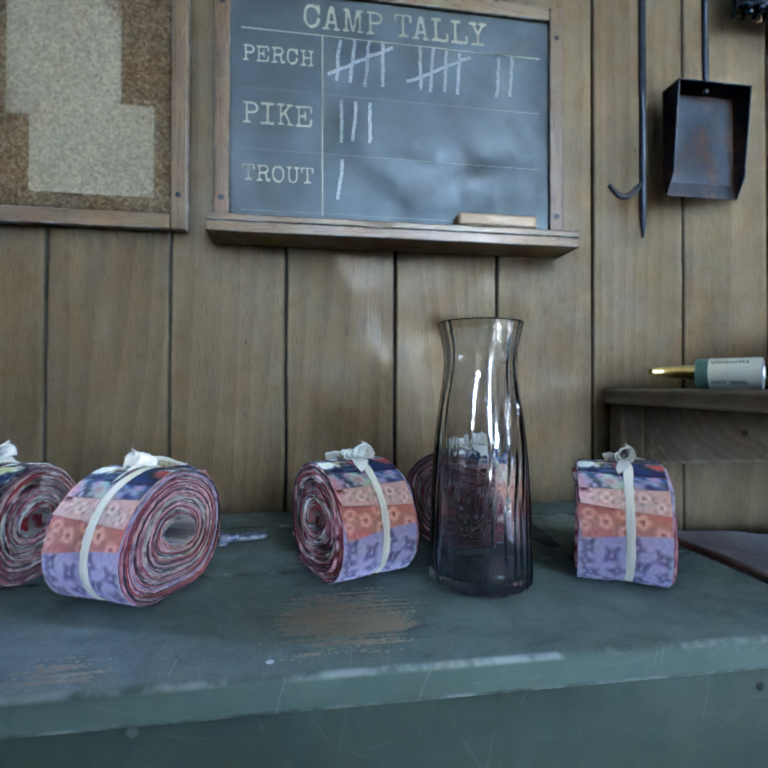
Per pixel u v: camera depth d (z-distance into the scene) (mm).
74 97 574
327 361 623
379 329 633
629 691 324
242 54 602
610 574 376
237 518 574
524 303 663
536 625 320
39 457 573
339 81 619
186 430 598
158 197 586
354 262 629
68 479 435
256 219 555
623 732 323
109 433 585
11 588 375
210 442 602
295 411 616
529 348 663
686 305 699
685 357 699
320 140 615
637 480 386
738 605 350
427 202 634
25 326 572
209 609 341
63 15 573
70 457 579
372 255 633
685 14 704
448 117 639
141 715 252
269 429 612
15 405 570
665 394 549
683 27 704
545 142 659
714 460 669
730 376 523
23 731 244
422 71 635
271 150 606
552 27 656
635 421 639
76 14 575
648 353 688
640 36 656
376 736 300
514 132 652
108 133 579
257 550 463
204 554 398
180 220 583
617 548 367
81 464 580
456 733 307
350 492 380
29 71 567
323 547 393
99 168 577
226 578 396
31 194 566
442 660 279
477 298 653
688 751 330
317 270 622
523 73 655
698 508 698
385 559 383
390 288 636
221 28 593
